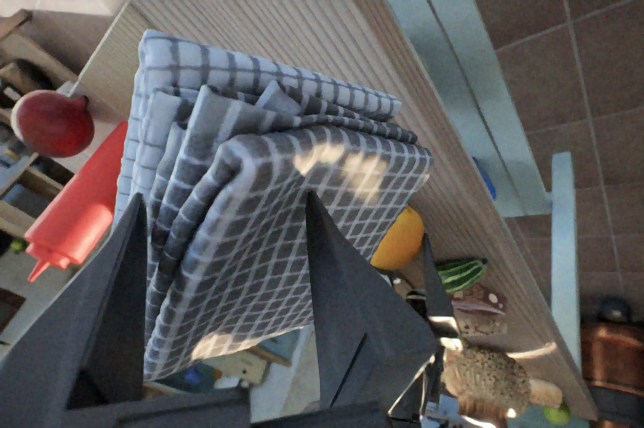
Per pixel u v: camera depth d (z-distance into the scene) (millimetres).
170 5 237
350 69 234
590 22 874
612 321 1817
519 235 1729
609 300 1855
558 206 1126
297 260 178
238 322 194
